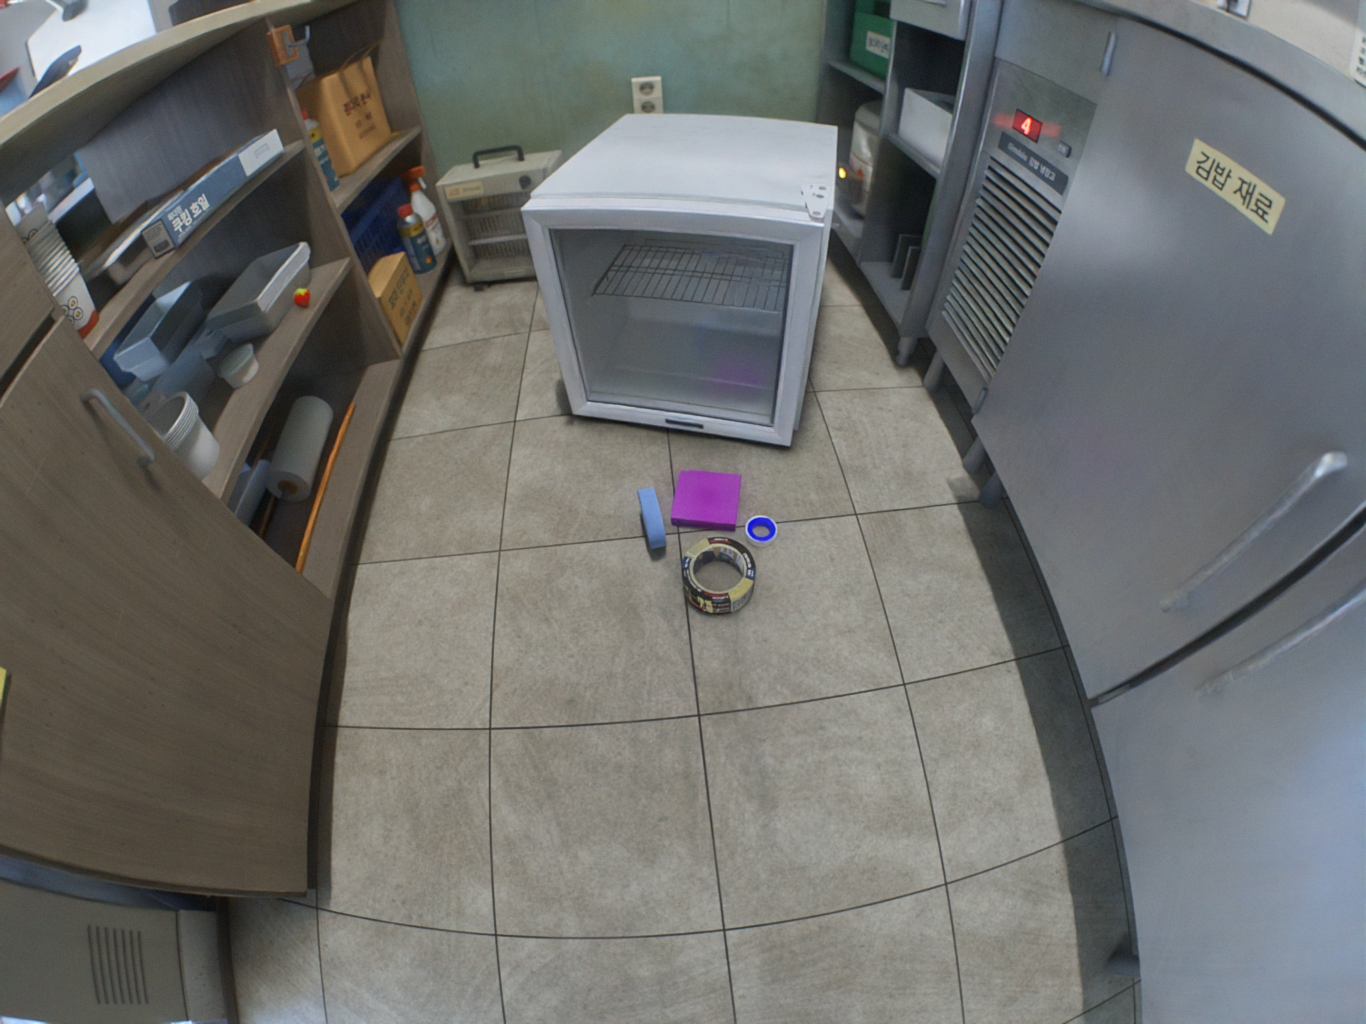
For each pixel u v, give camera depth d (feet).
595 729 2.328
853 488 3.025
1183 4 0.537
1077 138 1.433
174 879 0.927
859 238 3.631
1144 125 0.961
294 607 2.022
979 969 1.593
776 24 3.157
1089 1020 1.298
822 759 2.219
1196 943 0.840
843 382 3.514
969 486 3.013
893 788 2.120
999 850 1.900
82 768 0.731
